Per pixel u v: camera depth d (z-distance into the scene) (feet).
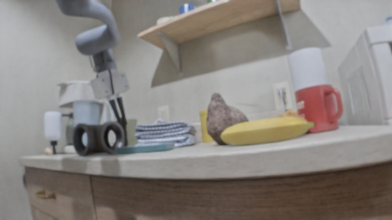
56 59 3.085
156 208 1.075
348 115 1.861
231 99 2.931
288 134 0.934
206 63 3.153
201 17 2.636
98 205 1.322
